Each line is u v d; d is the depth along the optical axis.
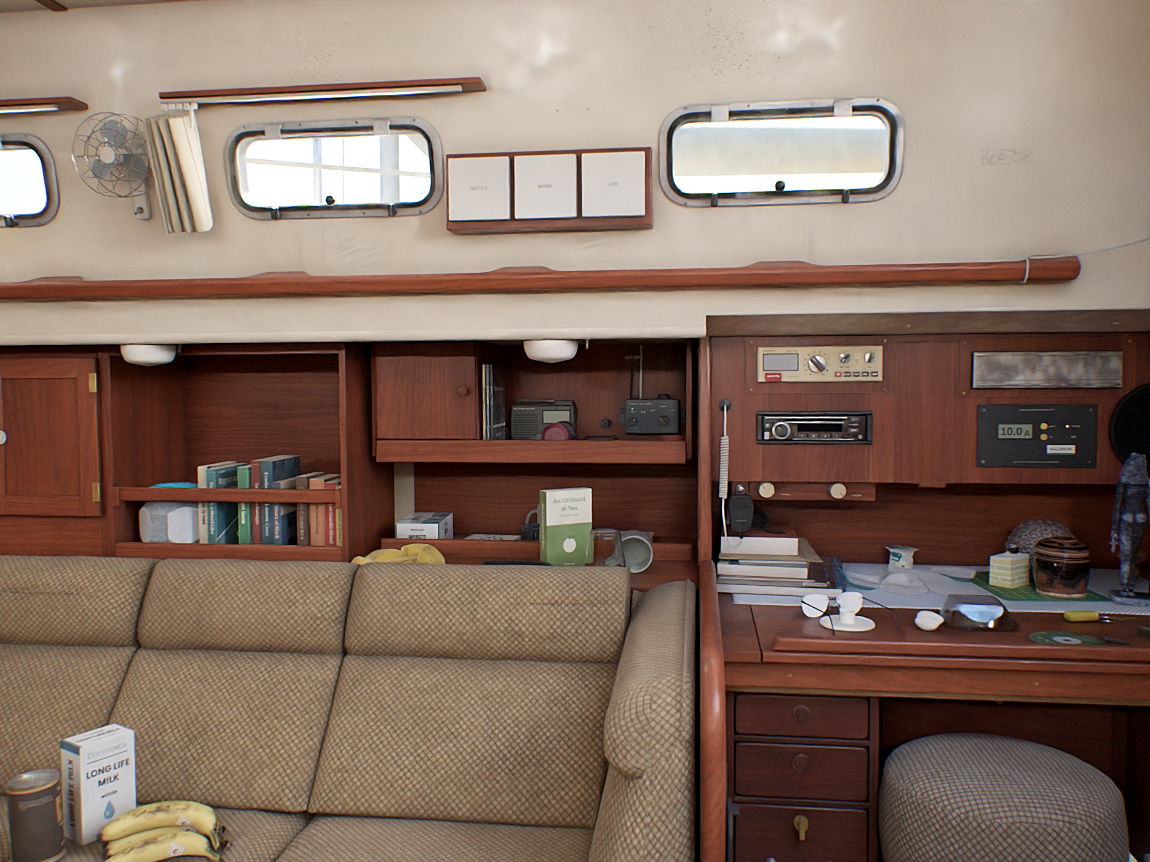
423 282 1.960
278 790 1.729
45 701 1.881
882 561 2.402
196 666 1.906
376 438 2.341
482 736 1.747
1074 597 2.004
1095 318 1.937
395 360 2.313
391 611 1.874
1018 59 1.773
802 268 1.860
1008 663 1.587
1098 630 1.766
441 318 2.032
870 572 2.292
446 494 2.675
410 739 1.757
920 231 1.867
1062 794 1.484
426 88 1.867
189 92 1.925
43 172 2.057
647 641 1.590
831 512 2.412
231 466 2.393
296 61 1.941
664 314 1.970
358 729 1.784
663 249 1.939
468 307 2.019
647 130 1.887
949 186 1.841
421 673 1.847
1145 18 1.730
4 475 2.327
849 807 1.677
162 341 2.127
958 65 1.788
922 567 2.349
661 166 1.893
